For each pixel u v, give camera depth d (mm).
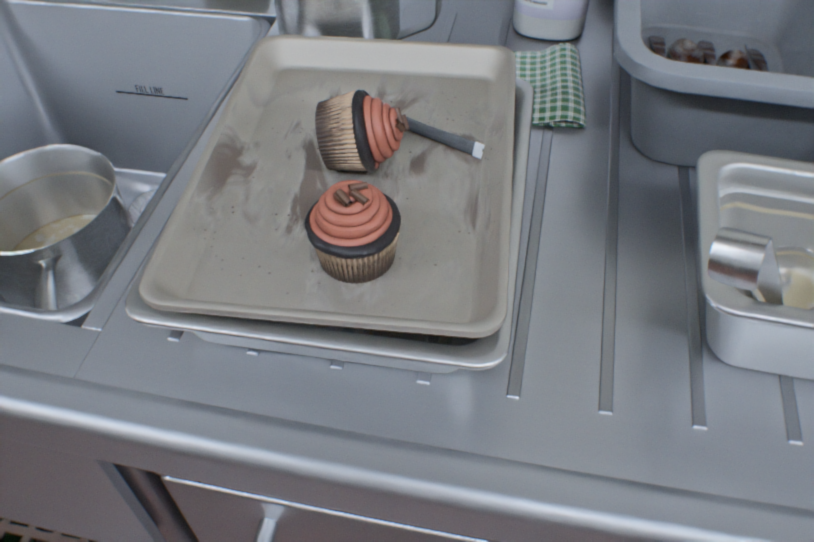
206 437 483
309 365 537
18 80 996
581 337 550
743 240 288
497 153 572
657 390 518
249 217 547
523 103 640
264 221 544
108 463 599
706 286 451
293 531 671
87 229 863
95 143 1091
